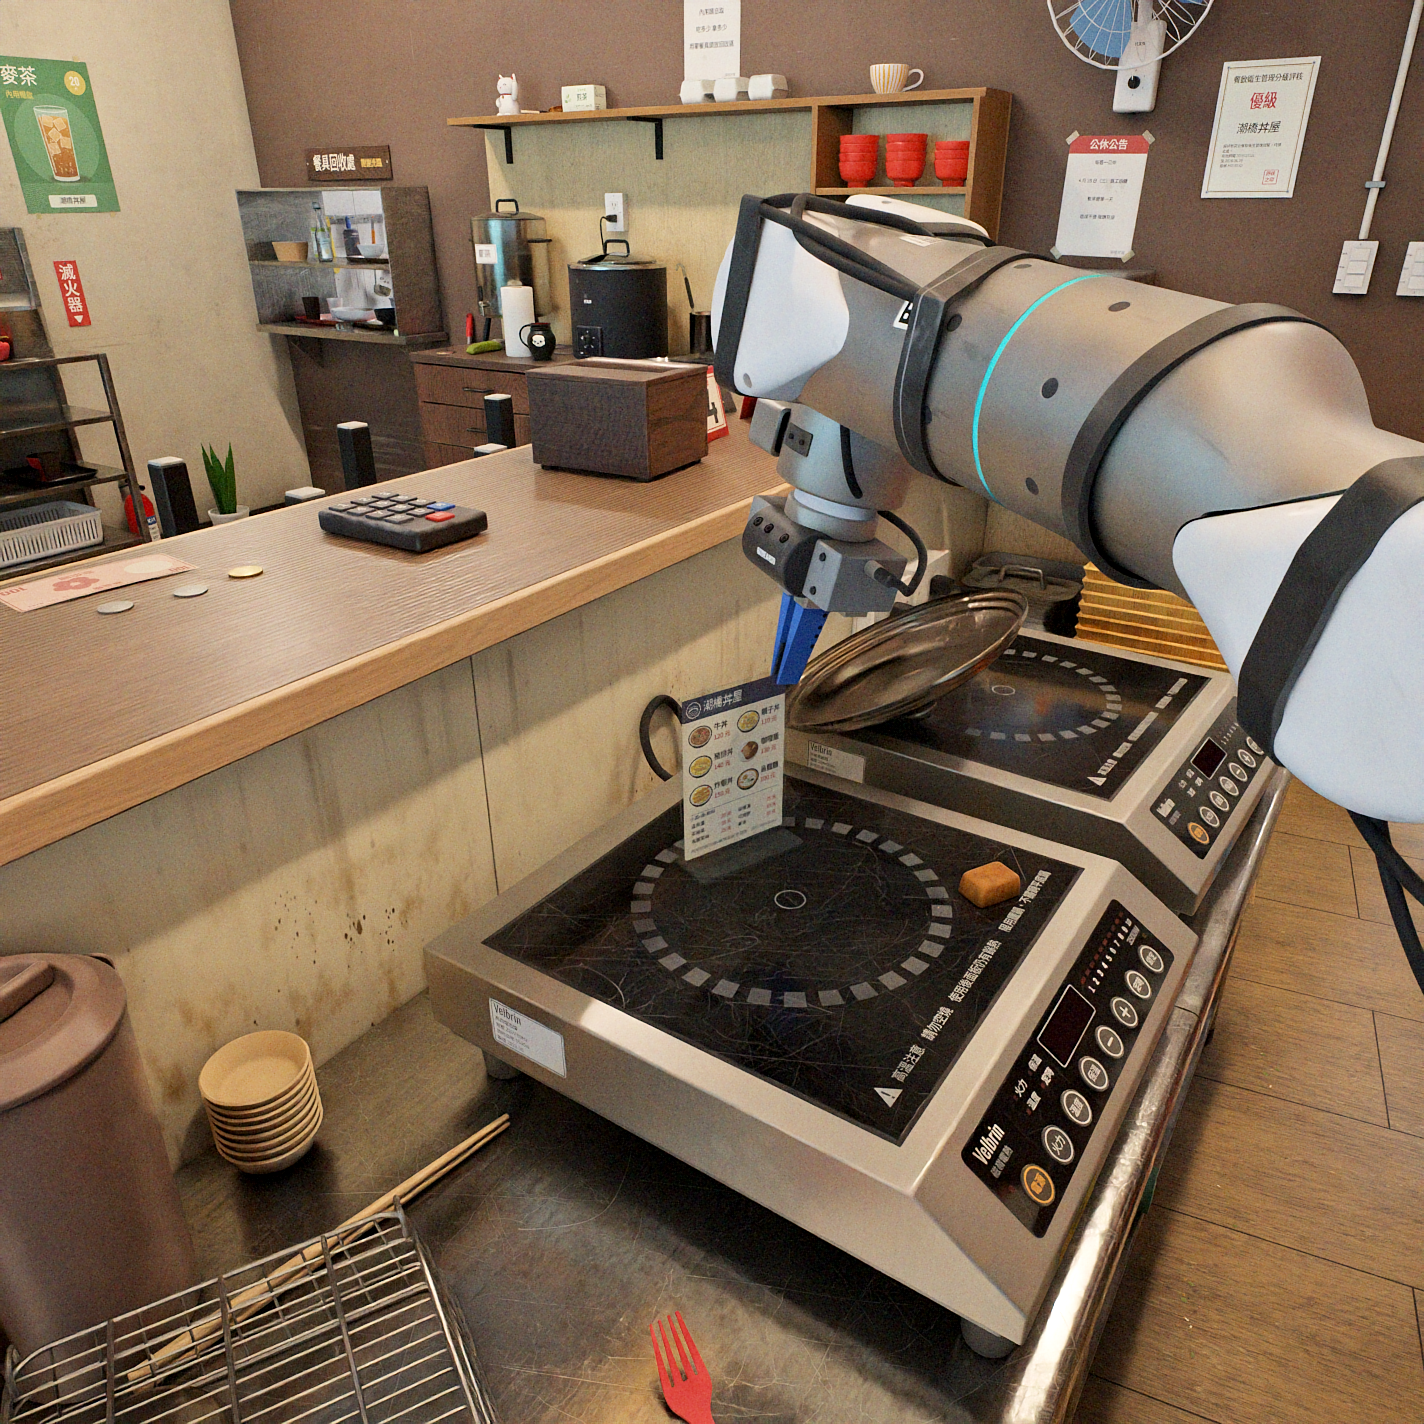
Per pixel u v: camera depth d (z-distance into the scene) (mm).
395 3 3994
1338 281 2706
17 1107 521
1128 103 2794
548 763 1014
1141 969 808
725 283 601
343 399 4974
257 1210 732
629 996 737
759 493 1161
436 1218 725
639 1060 688
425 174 4217
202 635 792
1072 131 2933
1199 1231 1624
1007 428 436
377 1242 709
